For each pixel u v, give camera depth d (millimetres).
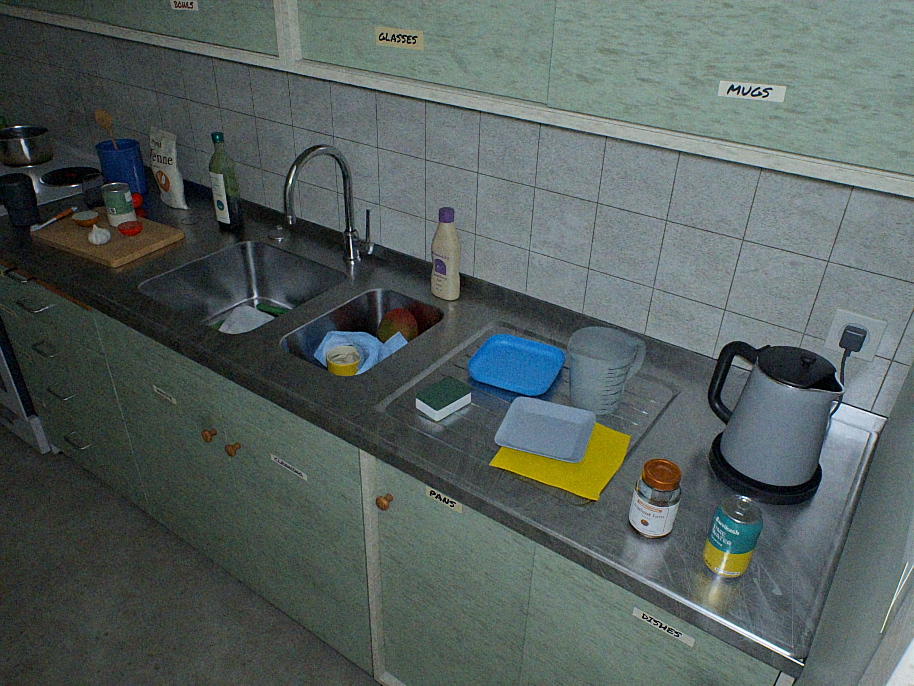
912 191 846
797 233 1272
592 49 1006
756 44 883
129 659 1891
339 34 1276
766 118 912
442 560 1393
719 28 899
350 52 1279
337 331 1706
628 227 1460
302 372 1459
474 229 1697
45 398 2294
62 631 1957
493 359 1522
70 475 2475
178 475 1923
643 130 1005
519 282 1686
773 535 1112
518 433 1301
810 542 1102
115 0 1586
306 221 2039
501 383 1417
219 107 2053
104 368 1906
